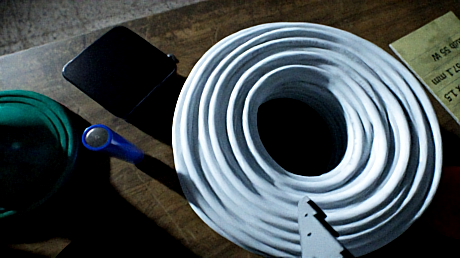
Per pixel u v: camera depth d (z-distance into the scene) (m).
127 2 1.248
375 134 0.141
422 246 0.176
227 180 0.117
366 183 0.125
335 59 0.146
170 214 0.162
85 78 0.152
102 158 0.168
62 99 0.177
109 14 1.214
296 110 0.197
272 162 0.127
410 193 0.125
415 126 0.139
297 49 0.147
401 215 0.124
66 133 0.162
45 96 0.168
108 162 0.168
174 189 0.167
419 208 0.126
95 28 1.181
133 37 0.165
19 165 0.144
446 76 0.223
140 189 0.165
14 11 1.156
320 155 0.188
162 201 0.164
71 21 1.177
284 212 0.114
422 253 0.174
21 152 0.144
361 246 0.118
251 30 0.148
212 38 0.208
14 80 0.177
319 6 0.234
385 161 0.130
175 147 0.123
